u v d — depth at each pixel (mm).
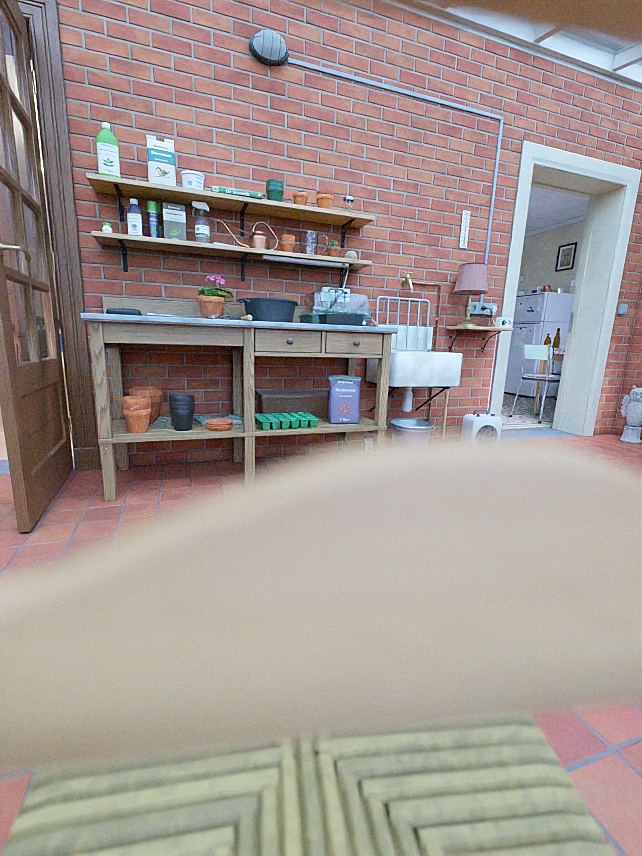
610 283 3289
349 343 2078
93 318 1643
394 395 2815
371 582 64
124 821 260
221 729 69
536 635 73
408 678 72
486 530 64
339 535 61
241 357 2428
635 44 54
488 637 72
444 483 61
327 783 293
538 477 63
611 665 79
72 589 58
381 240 2567
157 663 63
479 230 2788
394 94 2399
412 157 2516
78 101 1918
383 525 61
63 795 272
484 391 3099
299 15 2144
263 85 2159
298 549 60
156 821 262
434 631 69
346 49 2257
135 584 58
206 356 2360
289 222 2353
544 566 68
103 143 1866
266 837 258
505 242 2875
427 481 60
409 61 2385
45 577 62
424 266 2704
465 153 2631
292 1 2121
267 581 61
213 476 2217
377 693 72
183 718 67
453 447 64
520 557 67
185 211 2163
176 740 69
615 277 3283
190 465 2398
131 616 60
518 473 62
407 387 2647
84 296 2092
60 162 1934
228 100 2122
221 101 2110
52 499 1846
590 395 3490
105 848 250
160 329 1772
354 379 2269
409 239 2627
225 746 71
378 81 2351
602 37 53
